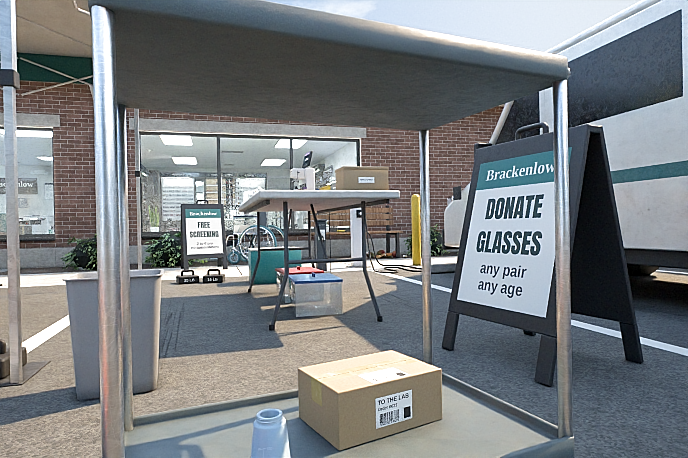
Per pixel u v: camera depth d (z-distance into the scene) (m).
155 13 0.554
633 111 2.657
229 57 0.695
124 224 0.947
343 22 0.655
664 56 2.468
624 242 2.733
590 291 1.829
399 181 8.666
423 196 1.254
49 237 7.061
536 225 1.690
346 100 0.946
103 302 0.534
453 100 0.962
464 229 2.041
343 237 8.362
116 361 0.539
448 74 0.794
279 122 8.039
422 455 0.826
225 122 7.773
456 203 4.718
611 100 2.799
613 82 2.783
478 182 2.028
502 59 0.776
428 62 0.734
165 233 7.098
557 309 0.854
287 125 8.065
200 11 0.574
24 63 4.233
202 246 6.018
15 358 1.632
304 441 0.889
